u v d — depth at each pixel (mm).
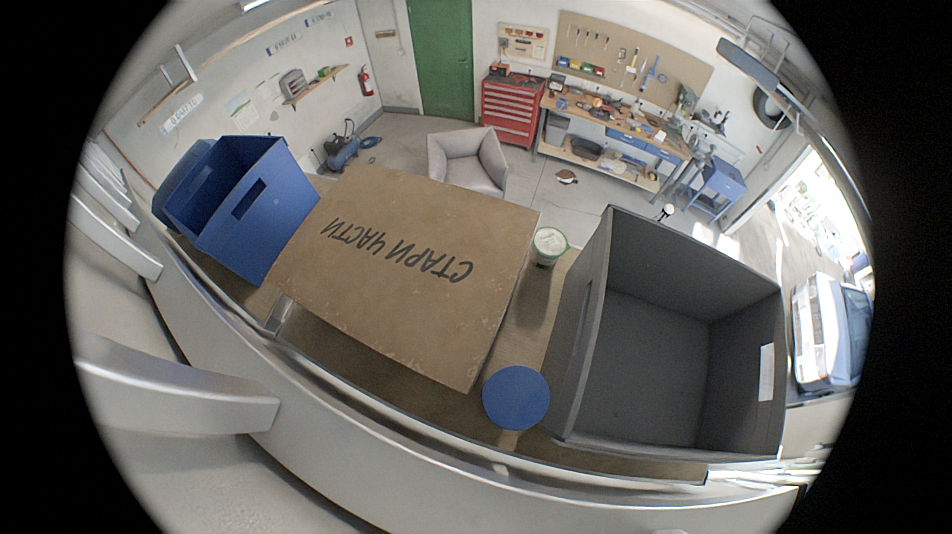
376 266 325
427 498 106
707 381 373
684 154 2062
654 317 452
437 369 267
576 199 2885
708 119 1831
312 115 2615
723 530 62
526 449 368
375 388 420
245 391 103
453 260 325
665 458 173
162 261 184
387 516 99
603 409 383
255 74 1598
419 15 2221
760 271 2364
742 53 459
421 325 290
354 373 432
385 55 2873
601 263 278
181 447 62
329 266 327
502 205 362
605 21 1630
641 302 468
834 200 1889
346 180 400
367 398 495
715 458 158
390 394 416
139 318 121
